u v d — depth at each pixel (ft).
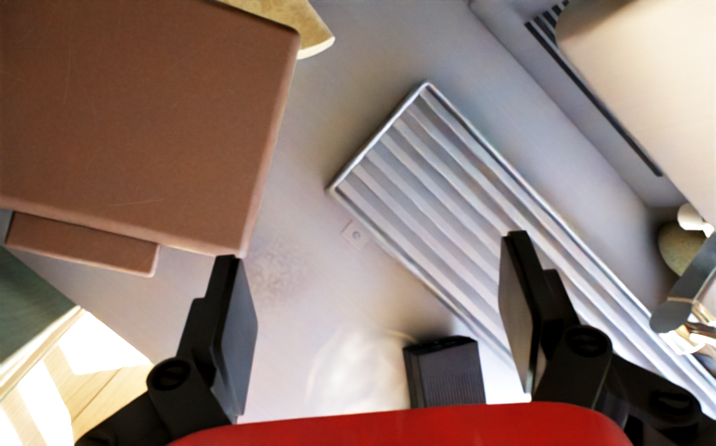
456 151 1.840
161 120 1.152
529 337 0.512
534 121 2.006
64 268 1.573
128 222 1.133
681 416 0.434
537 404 0.407
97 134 1.117
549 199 2.022
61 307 1.728
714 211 0.832
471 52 1.936
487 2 1.843
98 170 1.118
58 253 1.113
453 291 1.834
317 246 1.778
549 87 1.970
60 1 1.100
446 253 1.828
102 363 4.314
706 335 0.879
